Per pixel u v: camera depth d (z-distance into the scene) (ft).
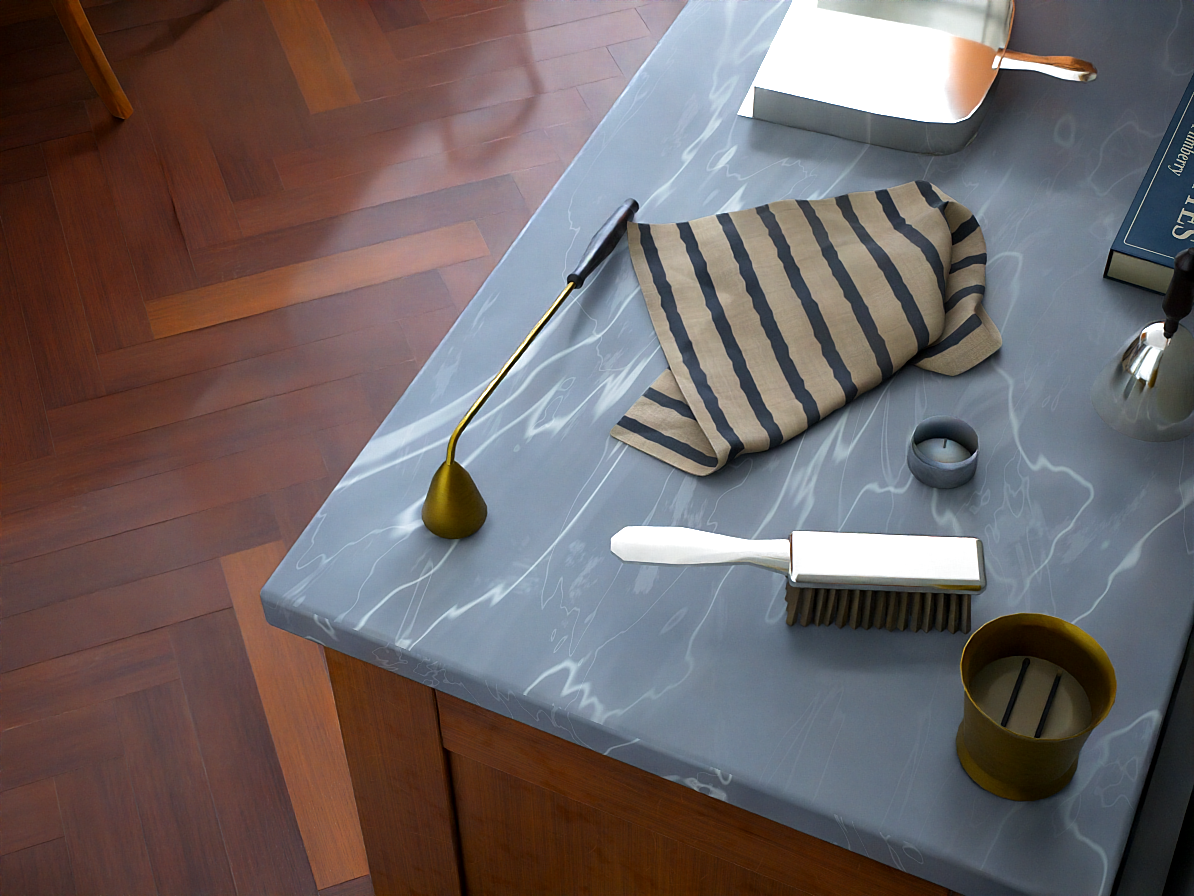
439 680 3.156
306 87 8.743
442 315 7.710
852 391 3.477
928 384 3.530
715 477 3.381
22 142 8.495
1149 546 3.263
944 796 2.933
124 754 6.309
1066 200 3.877
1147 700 3.049
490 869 3.744
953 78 4.149
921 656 3.112
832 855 3.092
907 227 3.775
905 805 2.923
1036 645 2.932
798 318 3.595
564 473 3.391
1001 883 2.845
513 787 3.455
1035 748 2.787
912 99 4.101
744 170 3.953
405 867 3.867
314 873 6.000
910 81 4.144
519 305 3.686
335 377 7.479
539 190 8.230
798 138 4.022
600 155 3.992
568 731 3.088
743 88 4.140
